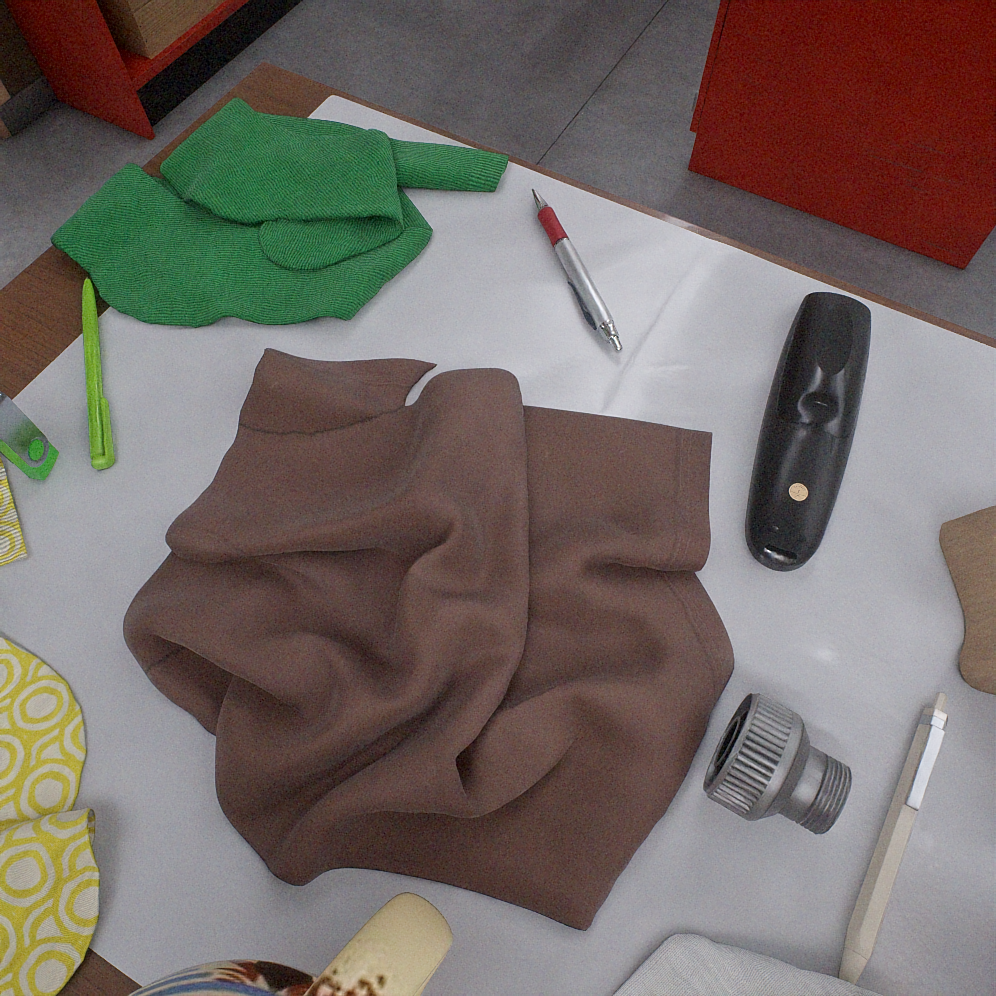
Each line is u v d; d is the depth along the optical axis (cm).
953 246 163.7
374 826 32.8
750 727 30.5
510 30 207.5
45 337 45.9
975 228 158.4
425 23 209.0
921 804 33.6
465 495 37.6
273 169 50.2
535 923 31.4
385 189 48.4
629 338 45.7
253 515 38.3
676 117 190.6
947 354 45.2
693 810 33.5
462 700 33.1
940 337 45.8
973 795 33.7
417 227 48.3
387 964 17.9
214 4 187.2
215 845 32.8
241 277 47.4
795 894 31.9
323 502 39.3
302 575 37.3
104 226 48.4
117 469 41.5
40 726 34.7
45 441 40.4
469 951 31.0
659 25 208.6
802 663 36.1
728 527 39.9
